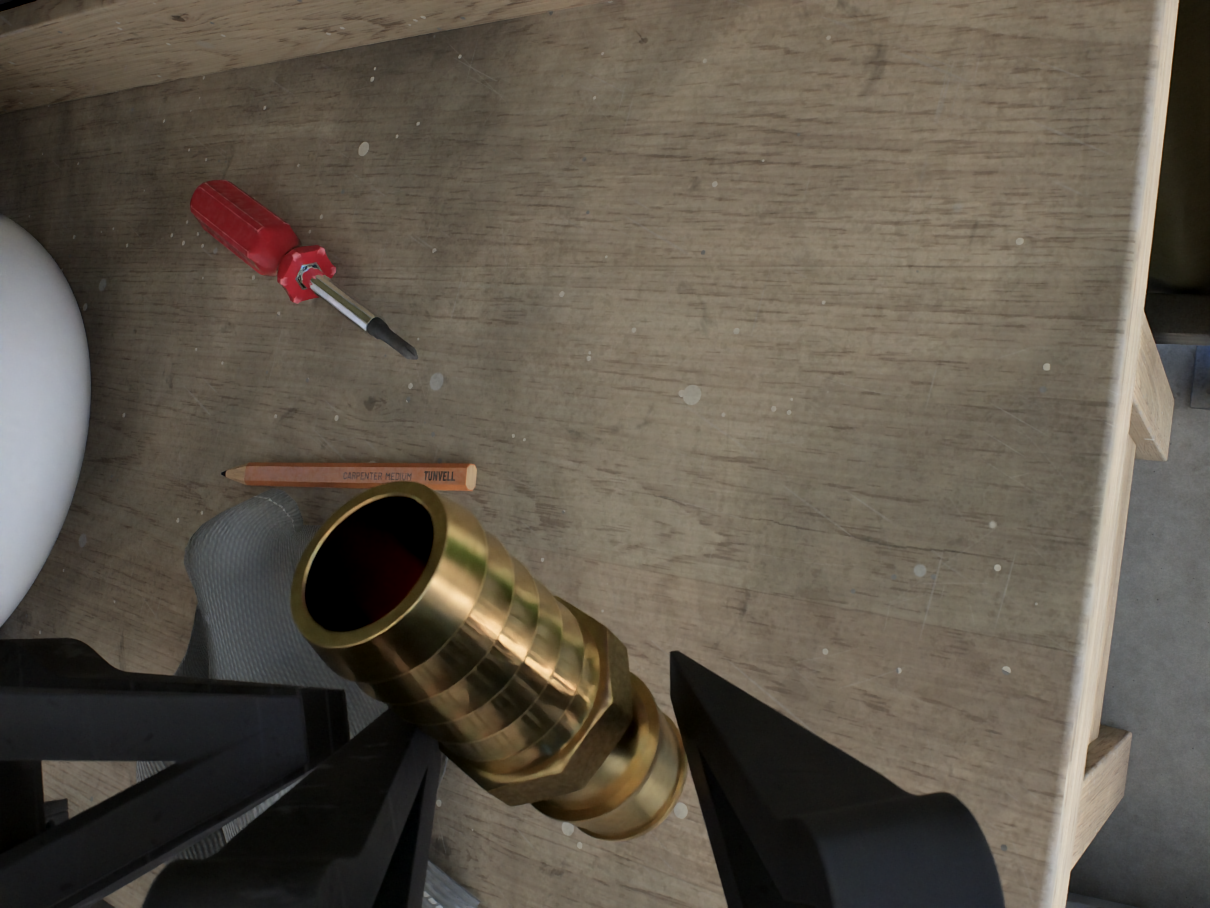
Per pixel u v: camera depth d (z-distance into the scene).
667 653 0.385
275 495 0.474
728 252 0.396
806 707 0.353
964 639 0.328
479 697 0.138
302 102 0.556
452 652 0.131
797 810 0.129
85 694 0.143
